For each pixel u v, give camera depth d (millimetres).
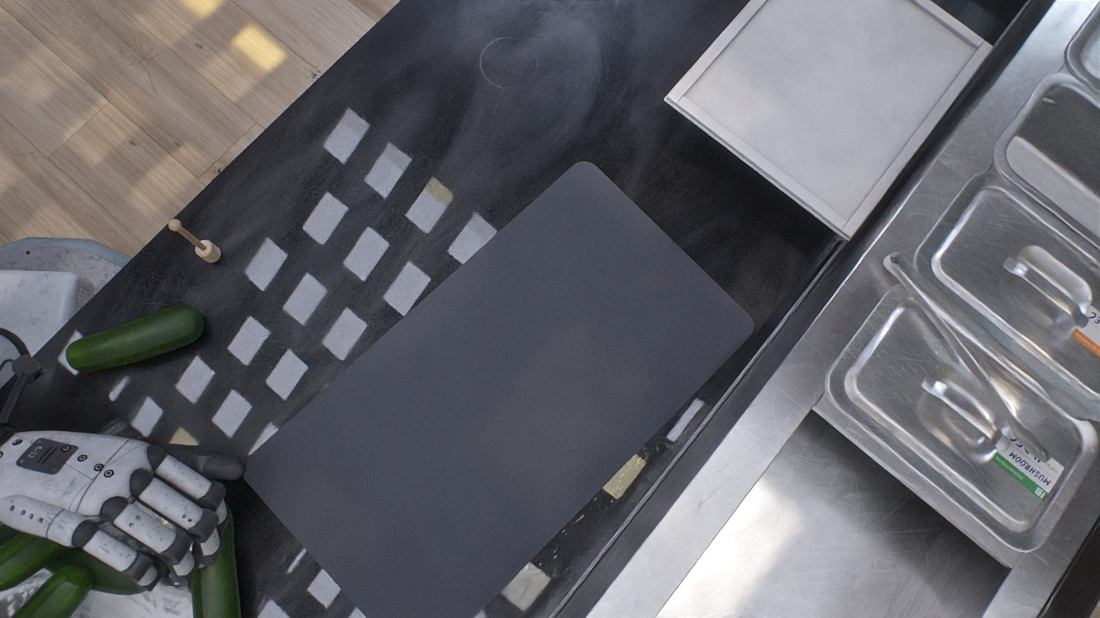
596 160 918
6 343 1172
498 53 943
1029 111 816
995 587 710
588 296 875
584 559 813
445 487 818
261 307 855
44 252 1464
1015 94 823
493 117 923
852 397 737
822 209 828
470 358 851
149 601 779
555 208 896
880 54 883
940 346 749
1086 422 740
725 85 862
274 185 888
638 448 839
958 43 893
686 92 856
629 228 896
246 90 1848
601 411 846
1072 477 727
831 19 890
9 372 1153
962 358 735
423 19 948
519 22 954
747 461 717
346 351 849
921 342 749
